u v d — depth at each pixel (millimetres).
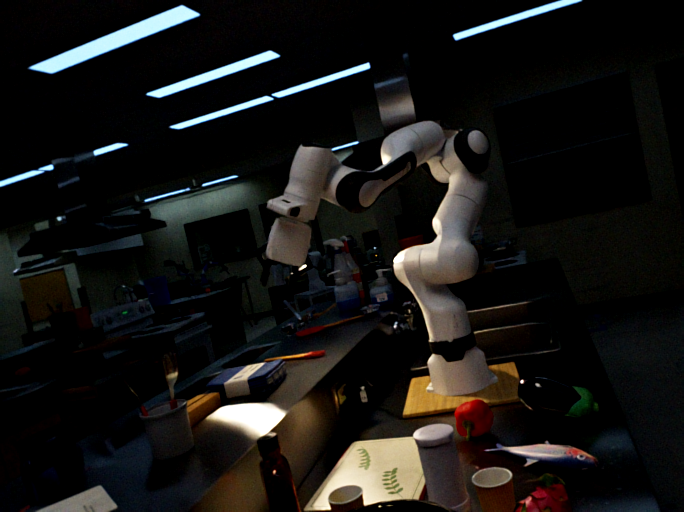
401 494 1042
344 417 1502
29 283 10867
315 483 1192
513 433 1212
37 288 10828
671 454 2788
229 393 1416
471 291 3085
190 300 7516
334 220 10688
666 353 4187
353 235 10622
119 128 5434
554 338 1837
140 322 5293
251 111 5956
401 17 4161
